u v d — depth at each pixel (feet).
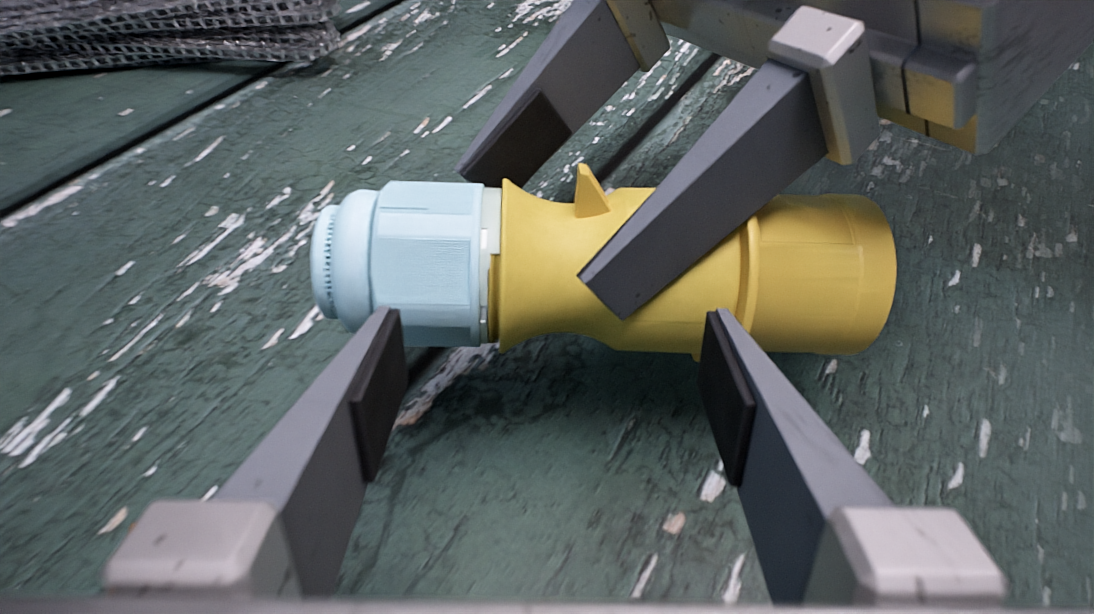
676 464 0.658
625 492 0.639
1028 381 0.714
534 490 0.643
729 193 0.463
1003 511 0.612
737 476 0.377
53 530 0.631
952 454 0.655
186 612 0.195
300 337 0.794
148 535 0.239
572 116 0.618
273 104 1.193
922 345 0.753
